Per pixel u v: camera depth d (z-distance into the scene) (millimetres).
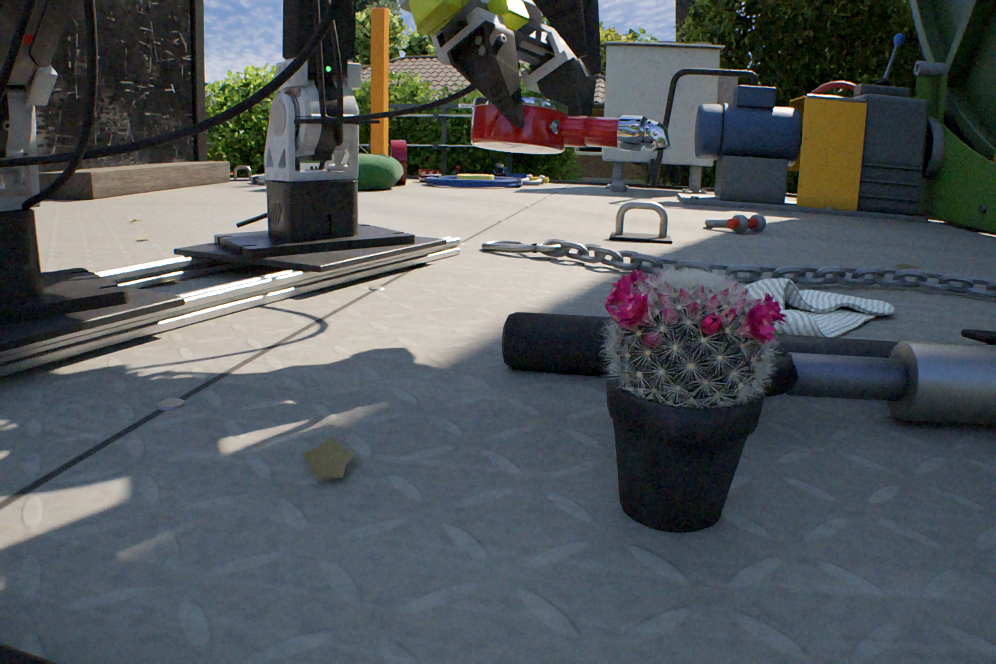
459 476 275
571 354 387
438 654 174
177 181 2056
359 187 1867
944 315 579
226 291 513
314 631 181
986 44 1511
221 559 211
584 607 195
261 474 270
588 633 184
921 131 1576
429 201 1556
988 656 164
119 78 2131
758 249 946
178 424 314
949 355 308
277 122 647
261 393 358
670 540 230
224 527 230
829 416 341
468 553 222
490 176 2105
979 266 899
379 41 2350
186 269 654
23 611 176
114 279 580
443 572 211
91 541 214
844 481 271
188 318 484
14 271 399
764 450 302
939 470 278
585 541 230
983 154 1433
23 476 254
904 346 322
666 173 7028
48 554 204
